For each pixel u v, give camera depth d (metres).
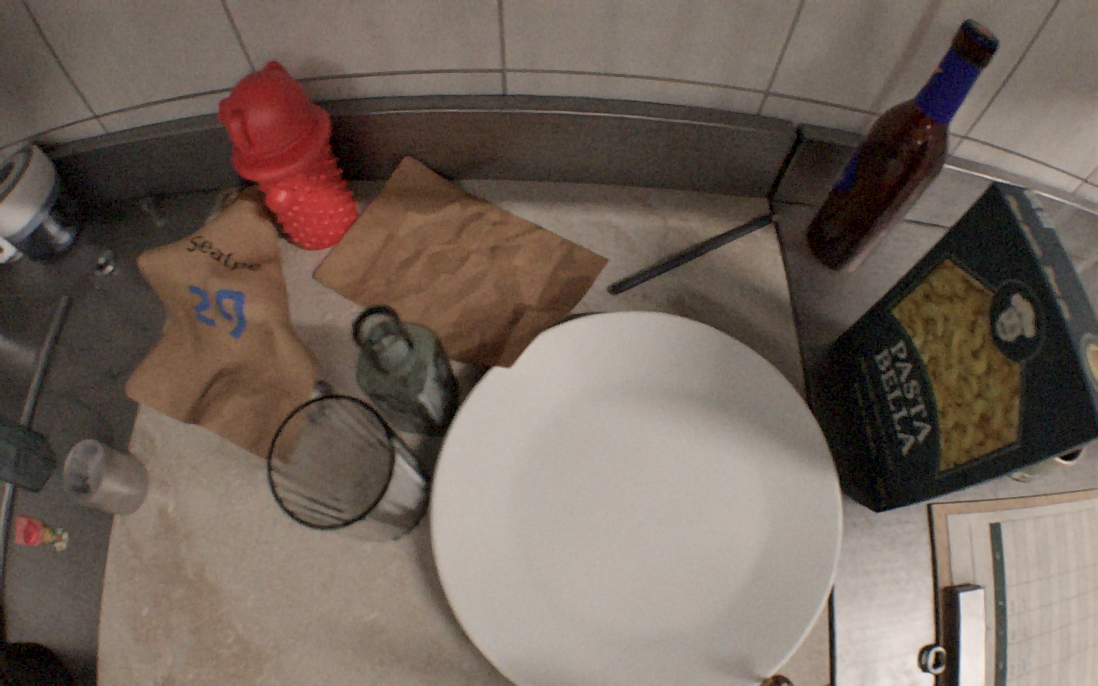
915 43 0.281
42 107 0.307
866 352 0.327
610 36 0.314
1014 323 0.195
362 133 0.369
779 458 0.316
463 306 0.370
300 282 0.377
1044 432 0.176
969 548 0.297
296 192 0.330
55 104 0.309
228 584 0.280
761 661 0.256
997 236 0.201
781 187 0.410
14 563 0.261
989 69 0.281
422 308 0.368
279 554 0.292
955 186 0.376
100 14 0.245
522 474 0.312
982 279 0.215
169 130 0.349
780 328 0.372
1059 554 0.290
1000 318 0.204
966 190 0.378
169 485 0.304
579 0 0.289
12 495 0.285
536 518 0.301
